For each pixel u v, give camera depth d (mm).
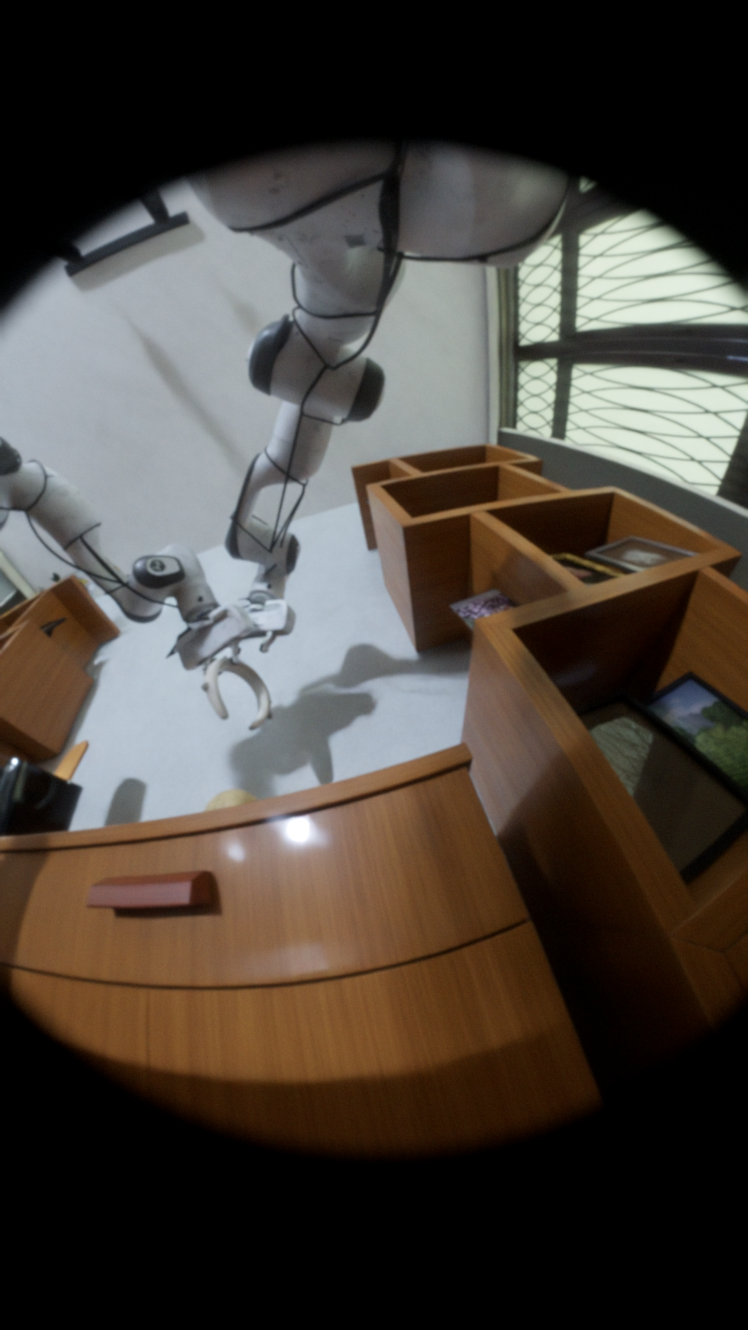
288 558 651
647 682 599
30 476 331
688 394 710
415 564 724
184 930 184
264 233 102
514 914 172
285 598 1331
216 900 203
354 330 256
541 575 472
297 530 1918
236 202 75
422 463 1241
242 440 1603
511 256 118
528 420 1690
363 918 188
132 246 679
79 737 929
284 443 461
